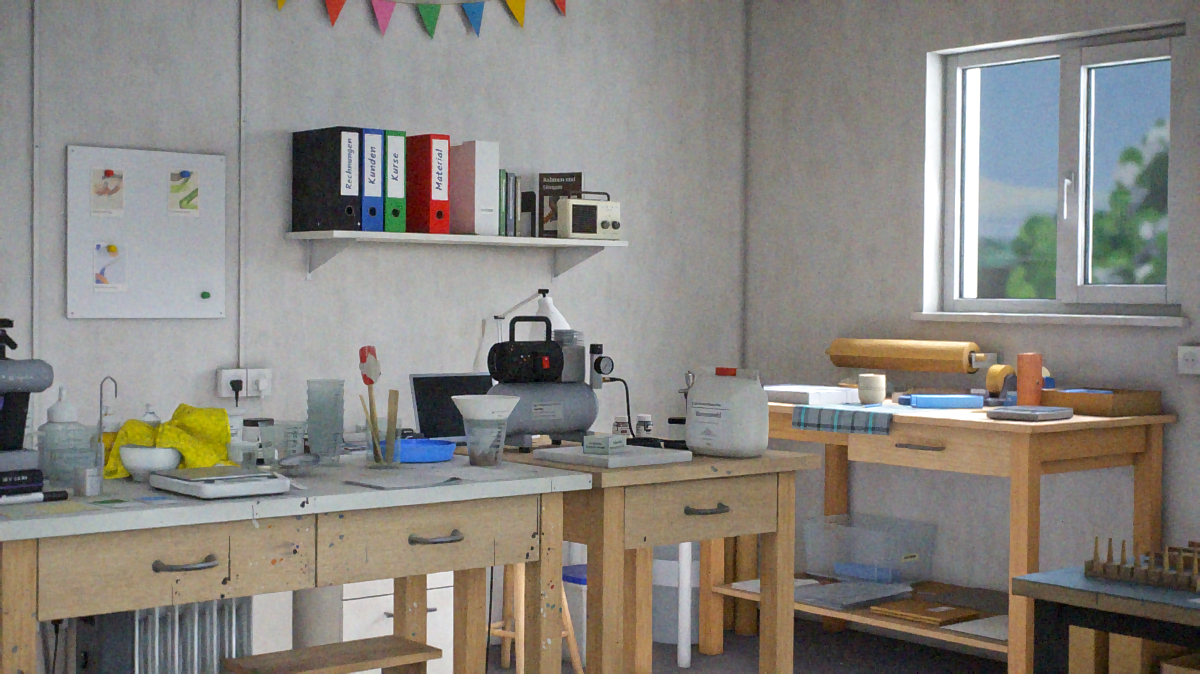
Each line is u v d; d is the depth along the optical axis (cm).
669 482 343.8
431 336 558.0
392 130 511.8
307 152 514.3
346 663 325.2
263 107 515.5
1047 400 508.3
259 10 513.9
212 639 350.7
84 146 477.6
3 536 250.3
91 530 259.2
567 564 598.3
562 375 376.1
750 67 649.4
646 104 617.8
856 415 507.4
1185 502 506.6
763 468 355.7
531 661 324.7
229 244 509.1
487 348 573.1
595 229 570.1
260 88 514.7
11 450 283.1
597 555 333.9
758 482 360.8
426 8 551.3
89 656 338.1
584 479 323.6
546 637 323.4
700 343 638.5
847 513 612.2
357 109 537.4
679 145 629.1
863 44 604.7
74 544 261.8
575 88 595.7
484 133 570.3
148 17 490.5
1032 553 466.0
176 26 496.3
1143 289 526.5
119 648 336.6
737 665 549.7
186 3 498.2
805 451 628.2
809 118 625.5
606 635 333.4
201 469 296.3
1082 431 483.9
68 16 474.8
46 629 451.9
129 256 487.1
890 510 596.4
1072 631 458.9
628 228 613.5
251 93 512.8
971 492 568.7
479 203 535.8
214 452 309.4
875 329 601.2
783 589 366.3
